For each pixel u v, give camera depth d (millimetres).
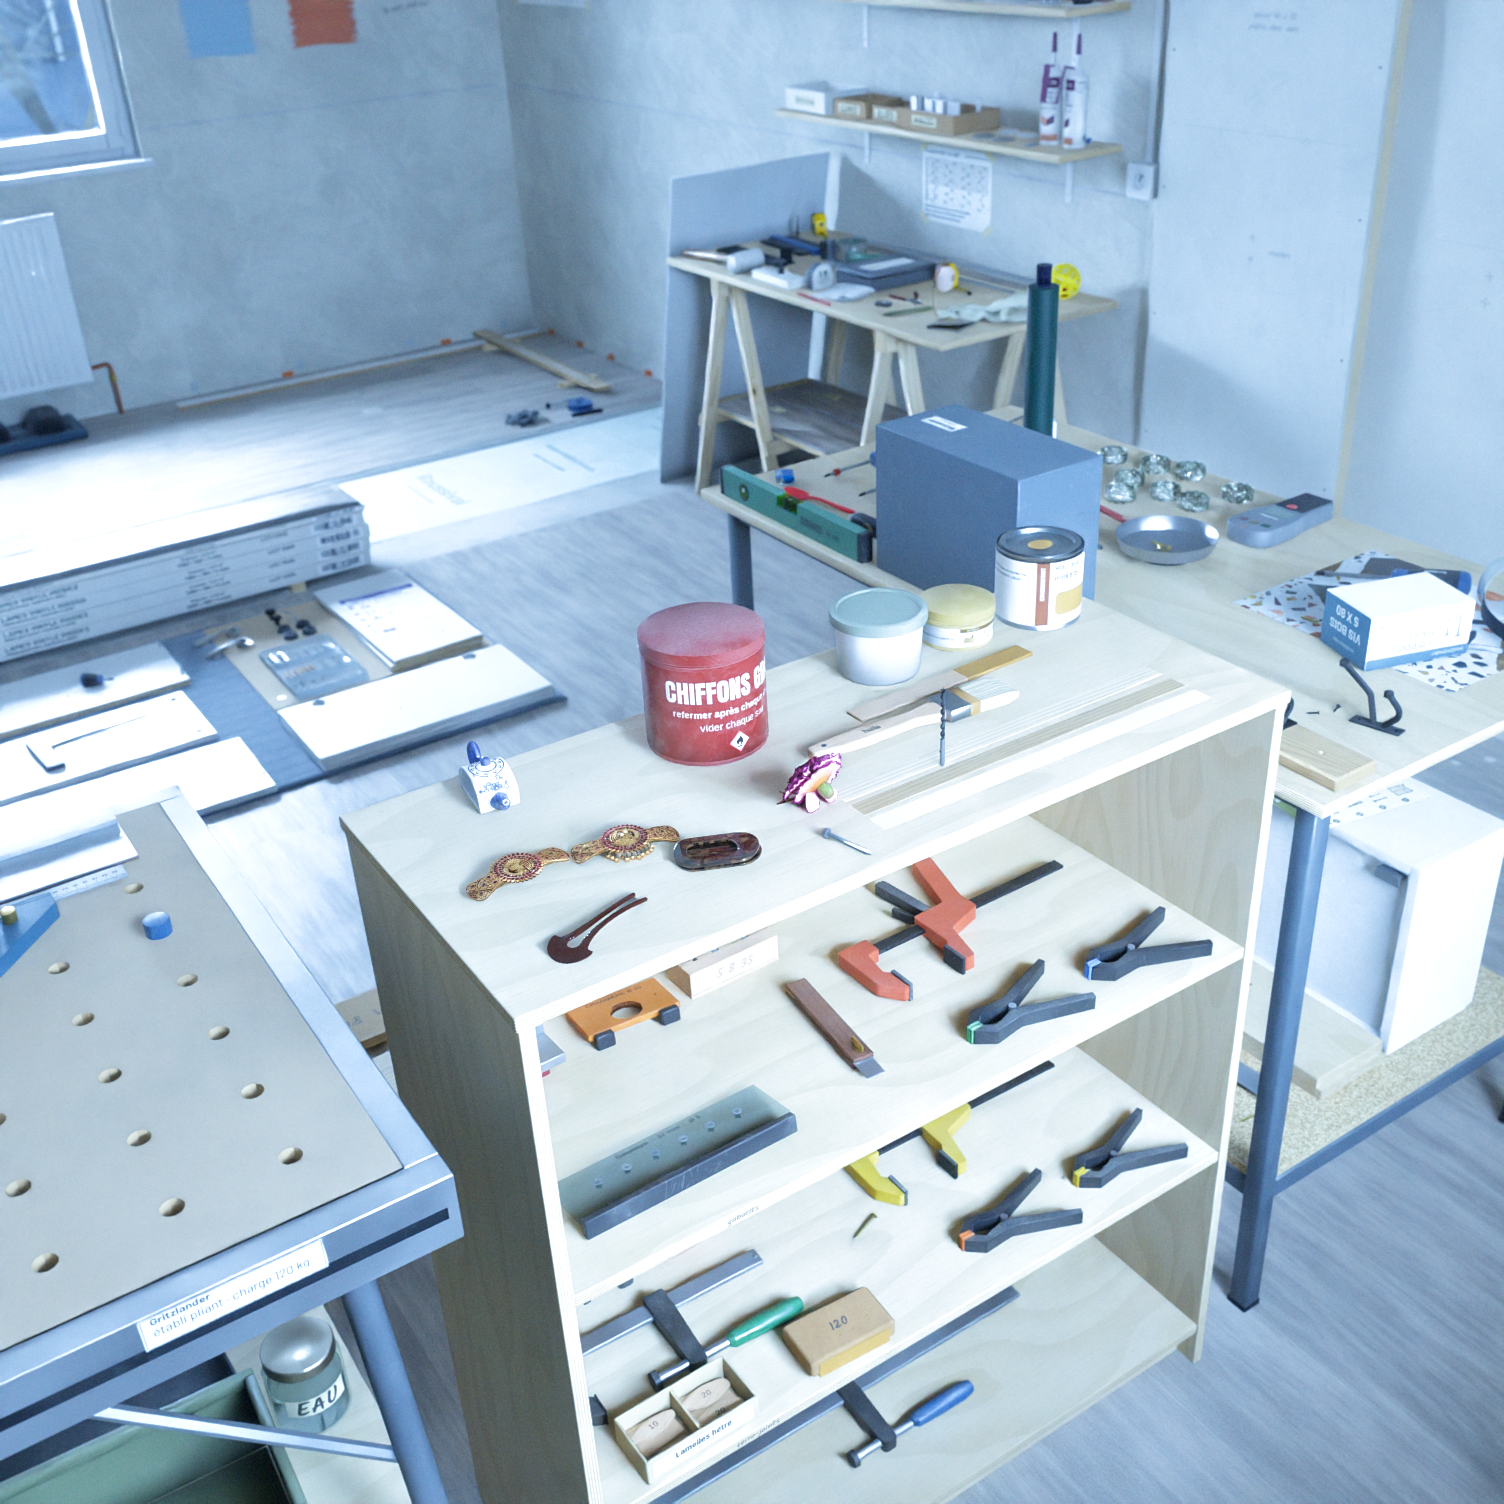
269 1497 1674
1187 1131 2010
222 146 6100
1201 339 3866
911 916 1880
